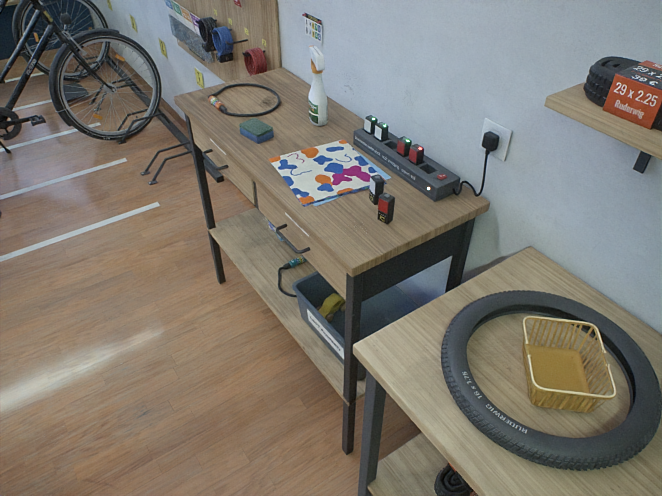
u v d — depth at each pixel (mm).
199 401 1952
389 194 1269
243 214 2277
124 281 2426
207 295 2359
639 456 901
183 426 1876
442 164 1498
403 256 1326
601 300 1175
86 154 3264
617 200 1087
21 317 2262
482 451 909
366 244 1243
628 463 892
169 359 2096
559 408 965
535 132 1193
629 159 1033
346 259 1204
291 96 1836
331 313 1814
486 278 1228
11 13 4257
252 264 2039
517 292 1133
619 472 881
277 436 1847
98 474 1746
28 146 3338
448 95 1377
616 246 1129
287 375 2038
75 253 2572
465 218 1341
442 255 1434
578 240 1206
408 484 1436
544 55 1102
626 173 1049
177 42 2949
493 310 1103
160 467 1763
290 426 1876
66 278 2441
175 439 1839
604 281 1189
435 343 1085
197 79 2936
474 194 1385
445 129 1434
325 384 2007
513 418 956
